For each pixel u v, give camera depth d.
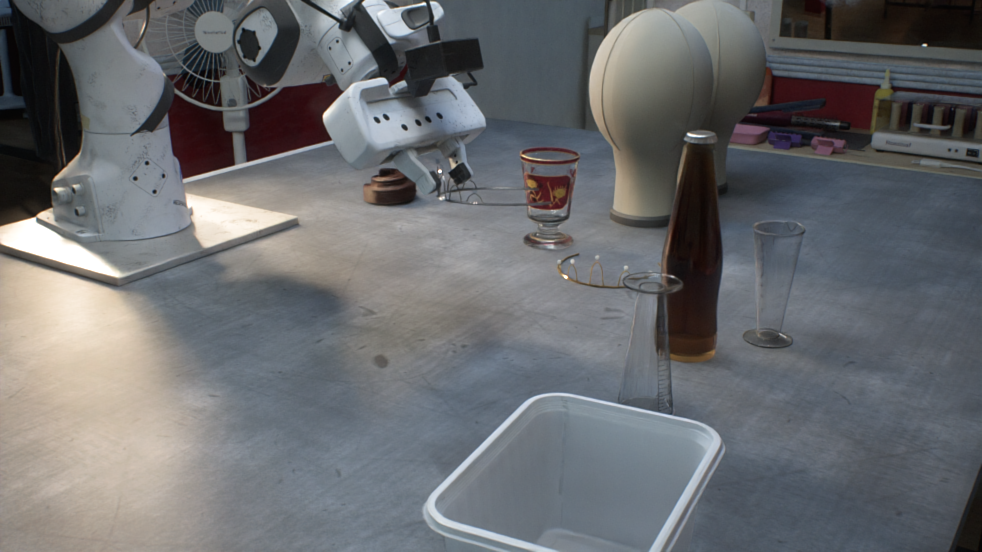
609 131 1.399
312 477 0.805
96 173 1.329
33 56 2.949
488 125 2.153
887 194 1.626
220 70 2.972
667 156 1.421
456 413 0.908
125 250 1.310
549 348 1.045
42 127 3.015
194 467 0.819
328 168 1.785
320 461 0.828
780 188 1.660
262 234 1.403
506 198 1.598
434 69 0.974
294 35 1.048
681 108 1.368
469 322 1.111
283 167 1.791
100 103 1.303
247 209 1.493
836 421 0.896
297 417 0.901
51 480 0.800
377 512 0.758
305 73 1.102
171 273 1.261
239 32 1.078
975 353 1.035
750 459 0.833
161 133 1.354
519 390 0.953
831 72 2.726
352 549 0.713
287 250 1.348
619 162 1.440
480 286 1.219
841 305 1.162
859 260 1.314
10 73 6.979
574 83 4.721
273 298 1.180
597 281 1.237
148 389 0.953
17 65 7.238
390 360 1.016
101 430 0.877
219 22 2.547
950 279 1.246
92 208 1.348
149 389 0.953
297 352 1.034
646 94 1.349
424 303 1.166
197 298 1.179
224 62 2.964
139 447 0.849
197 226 1.411
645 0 3.037
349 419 0.897
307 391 0.950
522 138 2.028
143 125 1.326
